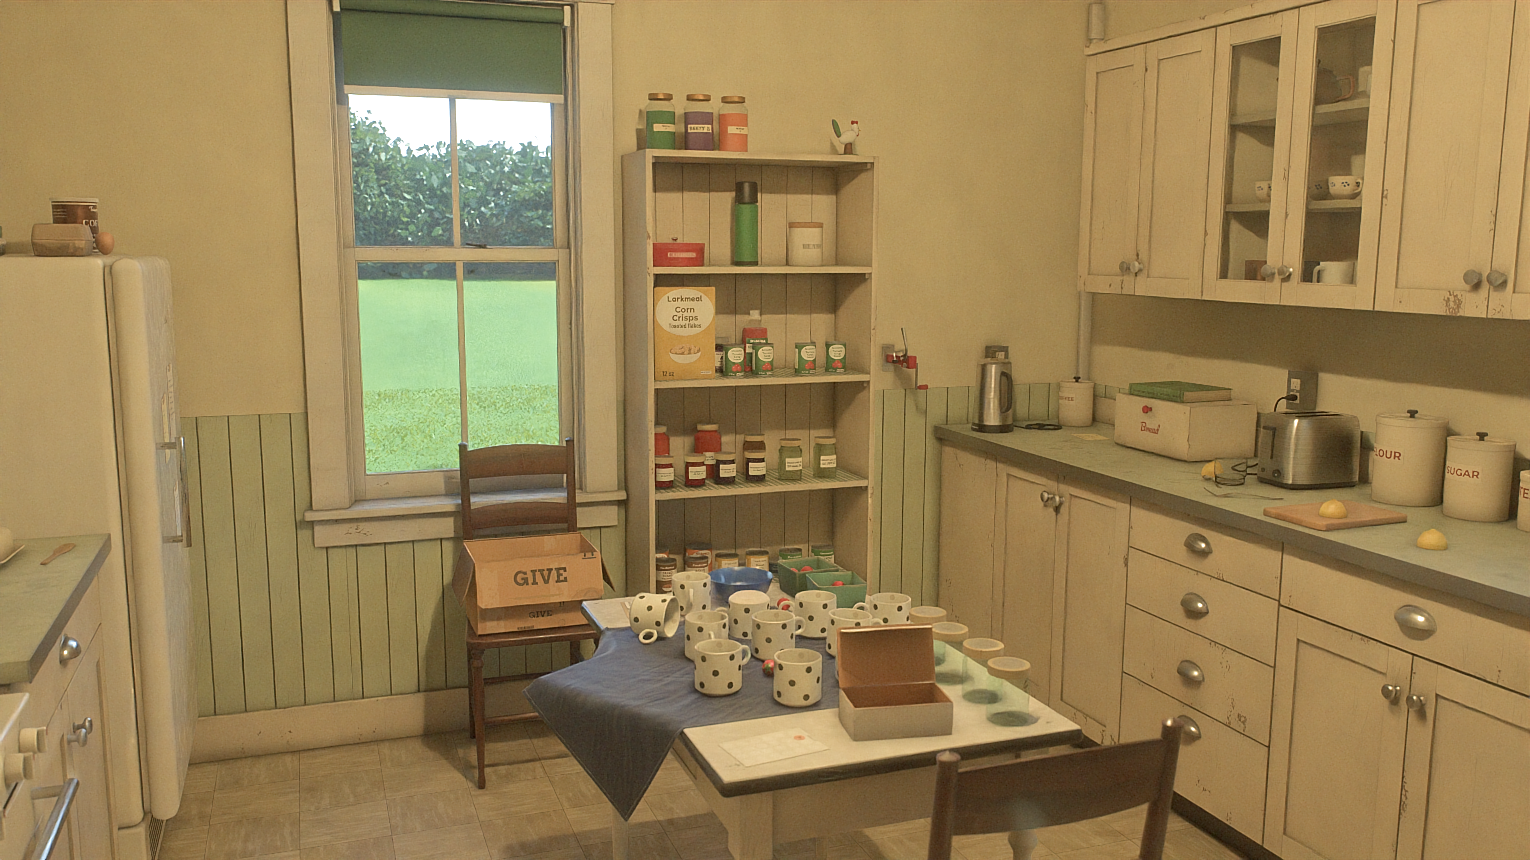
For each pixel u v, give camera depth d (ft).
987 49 14.287
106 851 9.034
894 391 14.496
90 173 11.347
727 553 13.314
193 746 12.311
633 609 8.303
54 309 8.866
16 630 6.823
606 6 12.669
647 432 12.534
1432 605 8.390
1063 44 14.618
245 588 12.320
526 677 13.039
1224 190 11.448
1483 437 9.783
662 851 10.615
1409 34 9.451
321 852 10.570
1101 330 15.026
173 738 9.619
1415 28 9.402
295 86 11.775
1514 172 8.693
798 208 13.726
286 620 12.498
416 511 12.629
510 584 11.585
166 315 10.582
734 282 13.591
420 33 12.240
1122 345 14.655
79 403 9.006
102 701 9.060
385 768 12.262
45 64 11.105
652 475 12.578
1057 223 14.933
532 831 10.964
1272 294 10.911
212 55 11.554
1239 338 12.821
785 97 13.532
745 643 8.244
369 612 12.773
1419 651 8.507
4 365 8.808
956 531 14.536
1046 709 7.109
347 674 12.785
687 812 11.344
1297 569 9.526
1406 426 10.161
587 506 13.354
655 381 12.518
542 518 12.924
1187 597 10.659
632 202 12.653
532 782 11.959
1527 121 8.583
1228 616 10.272
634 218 12.609
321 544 12.457
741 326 13.691
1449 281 9.257
